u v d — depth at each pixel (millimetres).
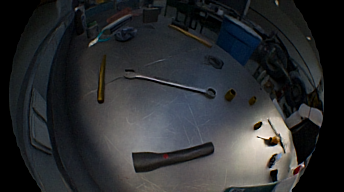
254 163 208
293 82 1421
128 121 255
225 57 480
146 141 235
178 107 294
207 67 406
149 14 552
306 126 547
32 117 53
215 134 261
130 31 429
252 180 173
